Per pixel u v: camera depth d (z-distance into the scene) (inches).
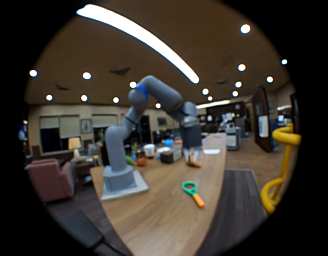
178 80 106.38
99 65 55.46
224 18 18.90
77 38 22.85
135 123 18.59
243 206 22.58
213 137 53.14
